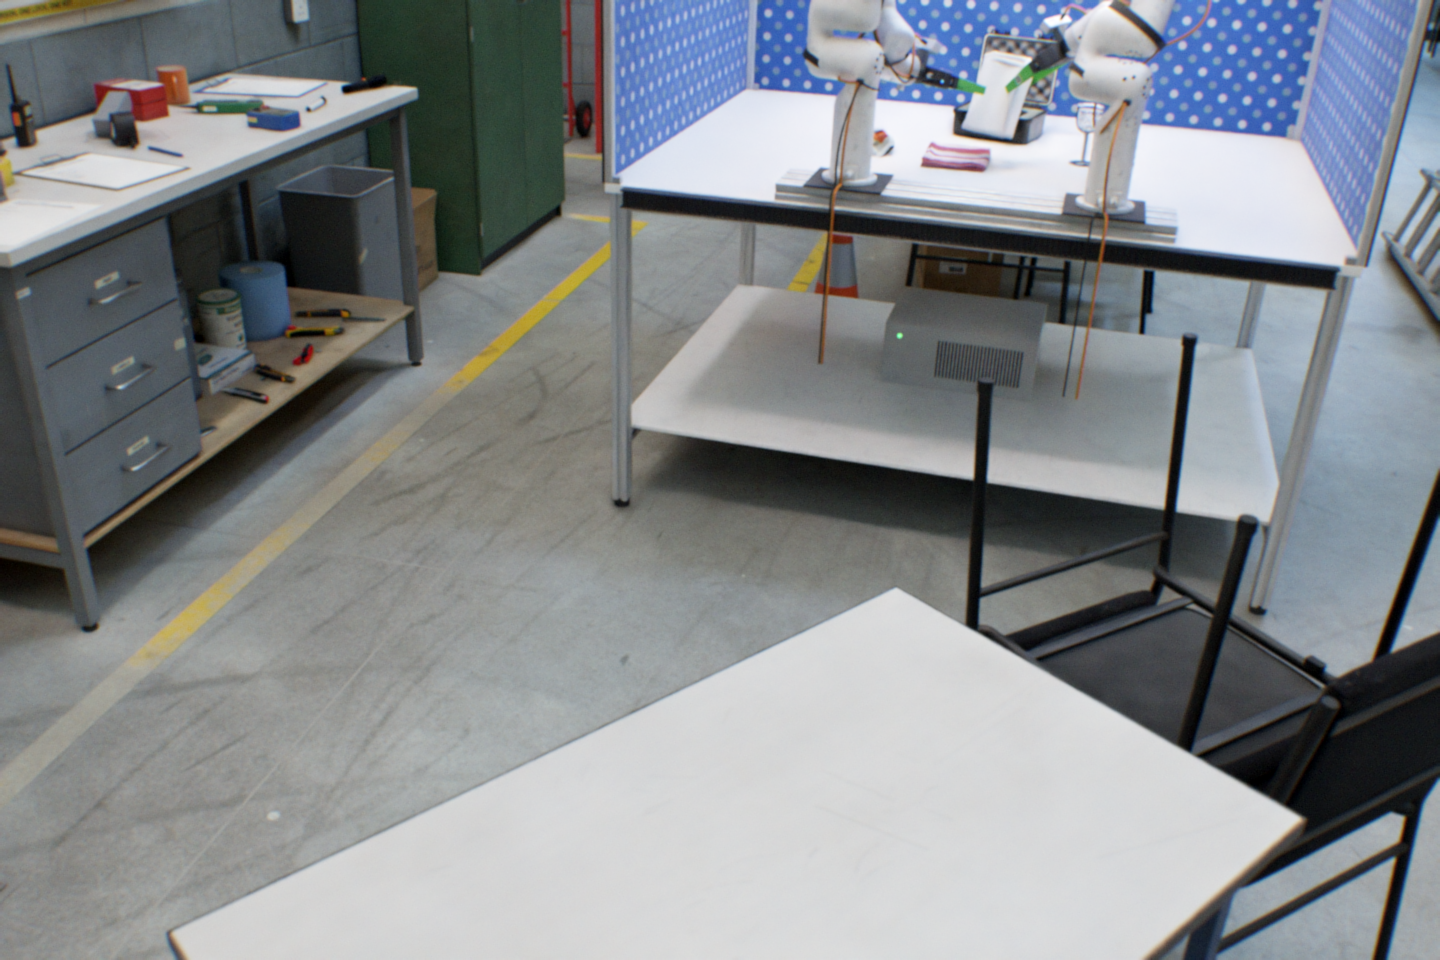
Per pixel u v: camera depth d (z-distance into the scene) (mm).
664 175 3180
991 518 3511
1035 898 1277
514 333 4622
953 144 3515
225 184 3149
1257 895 2293
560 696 2753
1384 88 2759
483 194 5039
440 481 3604
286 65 4432
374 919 1227
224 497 3484
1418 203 5693
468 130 4906
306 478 3596
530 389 4187
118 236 2806
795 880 1290
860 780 1427
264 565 3181
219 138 3311
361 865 1289
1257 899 2284
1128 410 3604
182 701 2694
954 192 2966
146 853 2302
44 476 2722
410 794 2466
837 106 2916
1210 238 2848
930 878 1297
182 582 3102
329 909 1236
